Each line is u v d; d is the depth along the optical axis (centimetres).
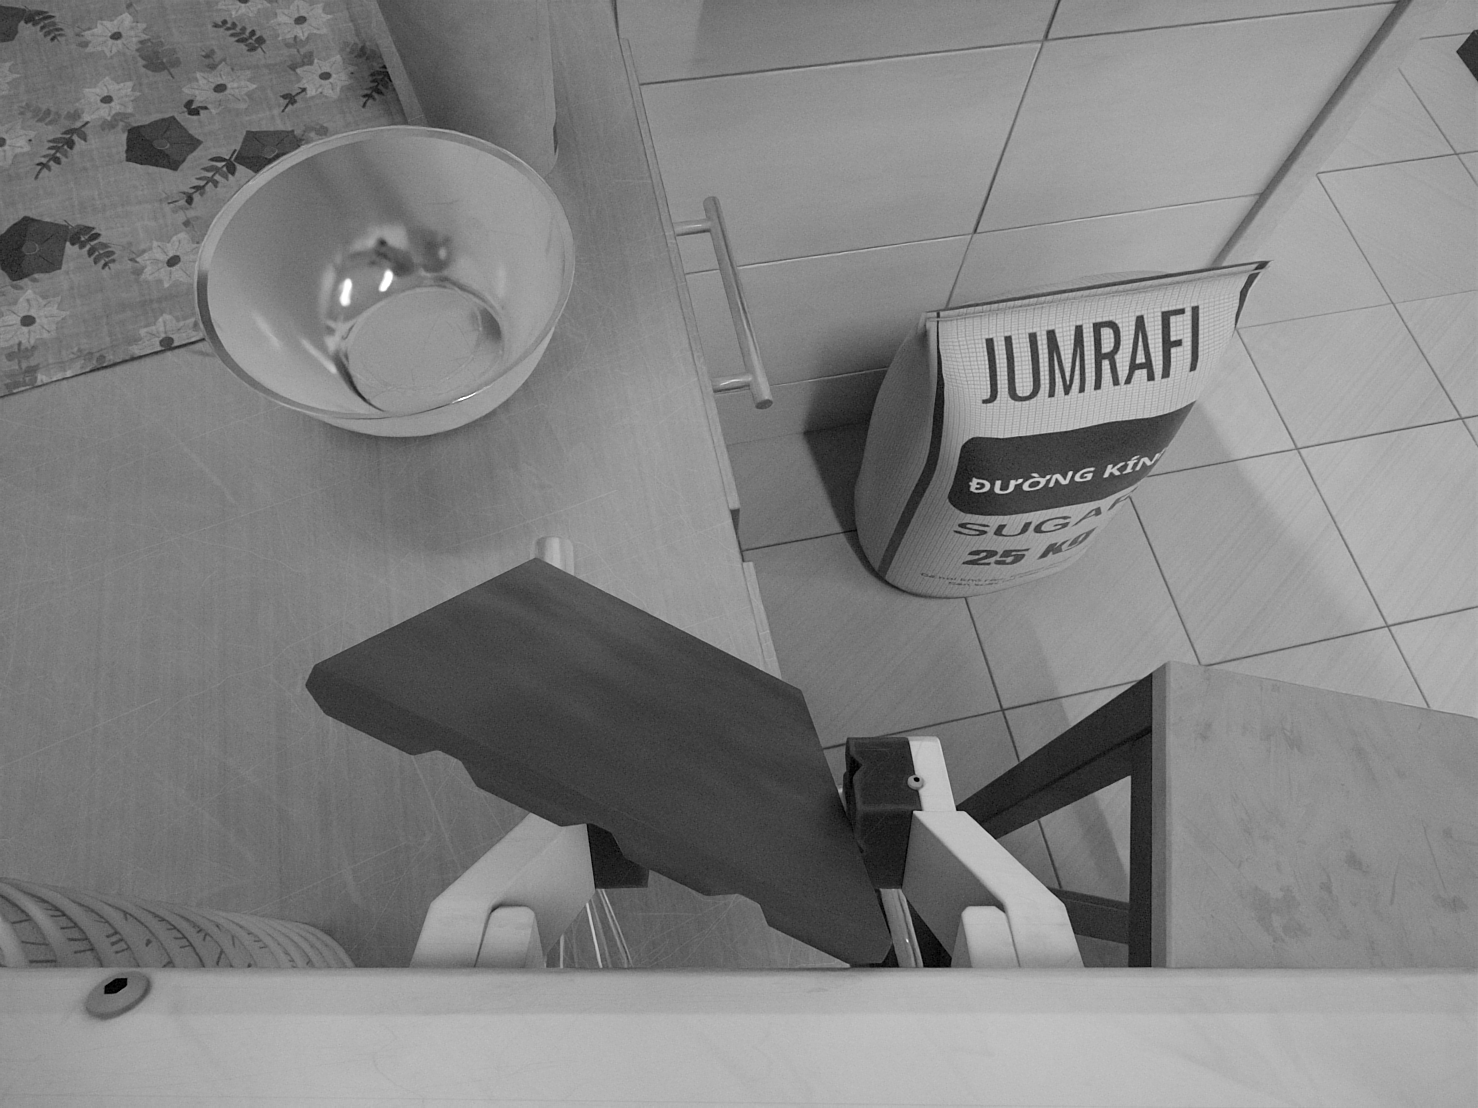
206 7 55.7
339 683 10.0
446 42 42.4
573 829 13.5
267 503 43.4
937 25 85.0
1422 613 139.4
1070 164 105.1
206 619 41.0
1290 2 91.5
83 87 52.3
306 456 44.5
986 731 128.4
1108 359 97.9
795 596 134.8
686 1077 9.6
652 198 52.1
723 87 85.9
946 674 131.4
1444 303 164.0
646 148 59.8
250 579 41.9
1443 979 10.6
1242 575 140.3
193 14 55.3
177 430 44.7
